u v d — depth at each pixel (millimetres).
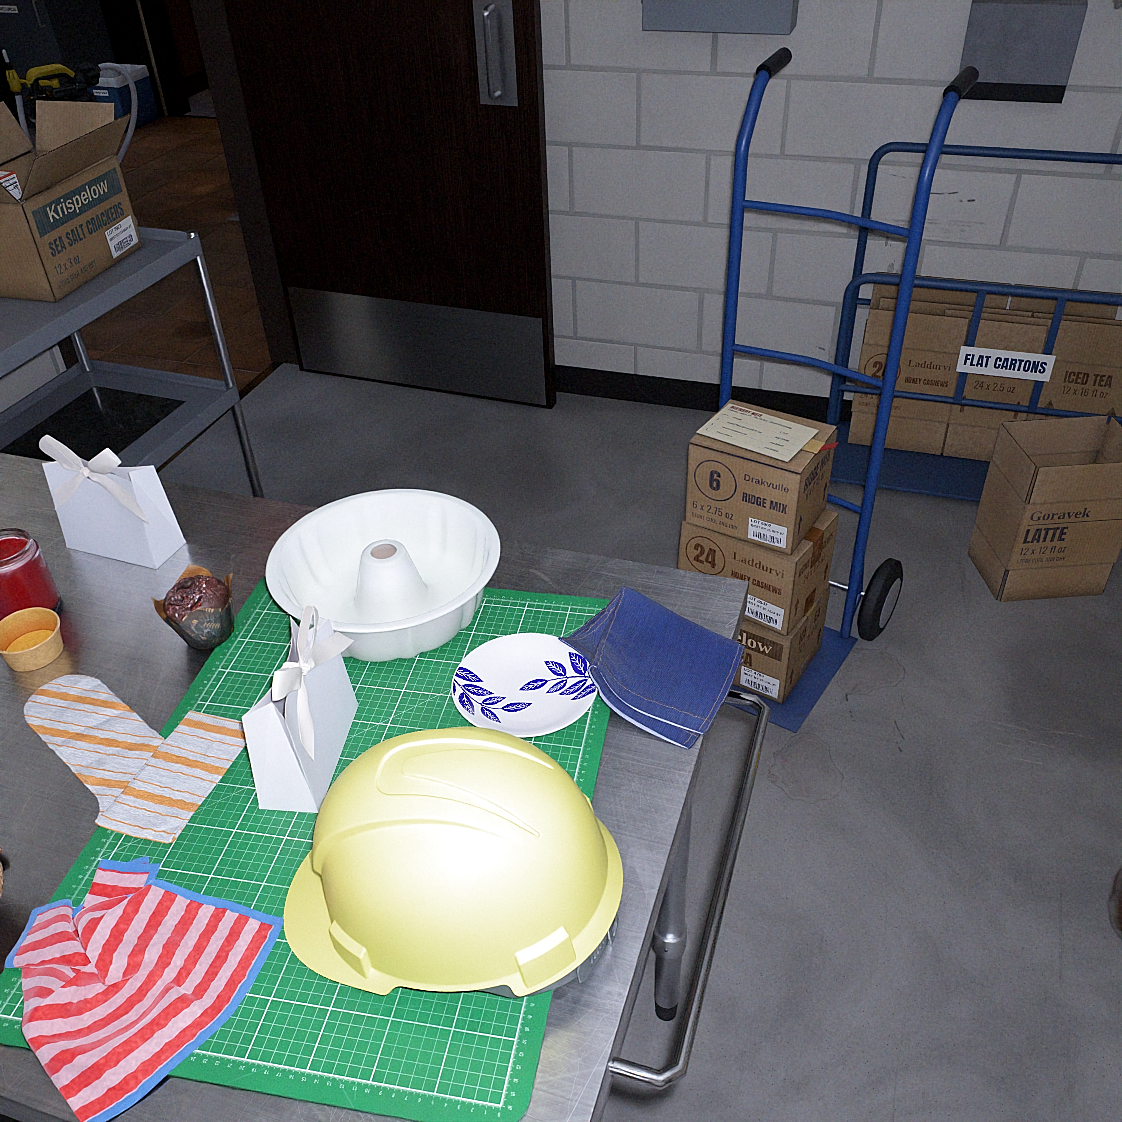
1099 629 2463
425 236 3154
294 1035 807
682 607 1197
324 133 3069
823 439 2042
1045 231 2708
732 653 1112
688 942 1856
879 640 2460
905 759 2170
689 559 2237
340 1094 770
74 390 2508
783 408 3244
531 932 776
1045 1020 1720
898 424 3024
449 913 755
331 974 829
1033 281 2790
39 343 1886
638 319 3224
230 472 3148
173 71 6285
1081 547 2463
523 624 1178
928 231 2798
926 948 1830
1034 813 2050
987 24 2406
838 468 2992
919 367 2935
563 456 3152
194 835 961
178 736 1057
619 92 2839
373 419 3371
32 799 1007
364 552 1158
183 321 4022
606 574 1250
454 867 754
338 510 1241
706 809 2087
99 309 2007
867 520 2240
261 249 3456
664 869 919
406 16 2781
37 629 1195
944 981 1781
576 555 1282
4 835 973
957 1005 1746
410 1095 767
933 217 2773
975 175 2681
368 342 3464
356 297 3374
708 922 897
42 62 5956
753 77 2711
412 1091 770
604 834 886
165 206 5091
